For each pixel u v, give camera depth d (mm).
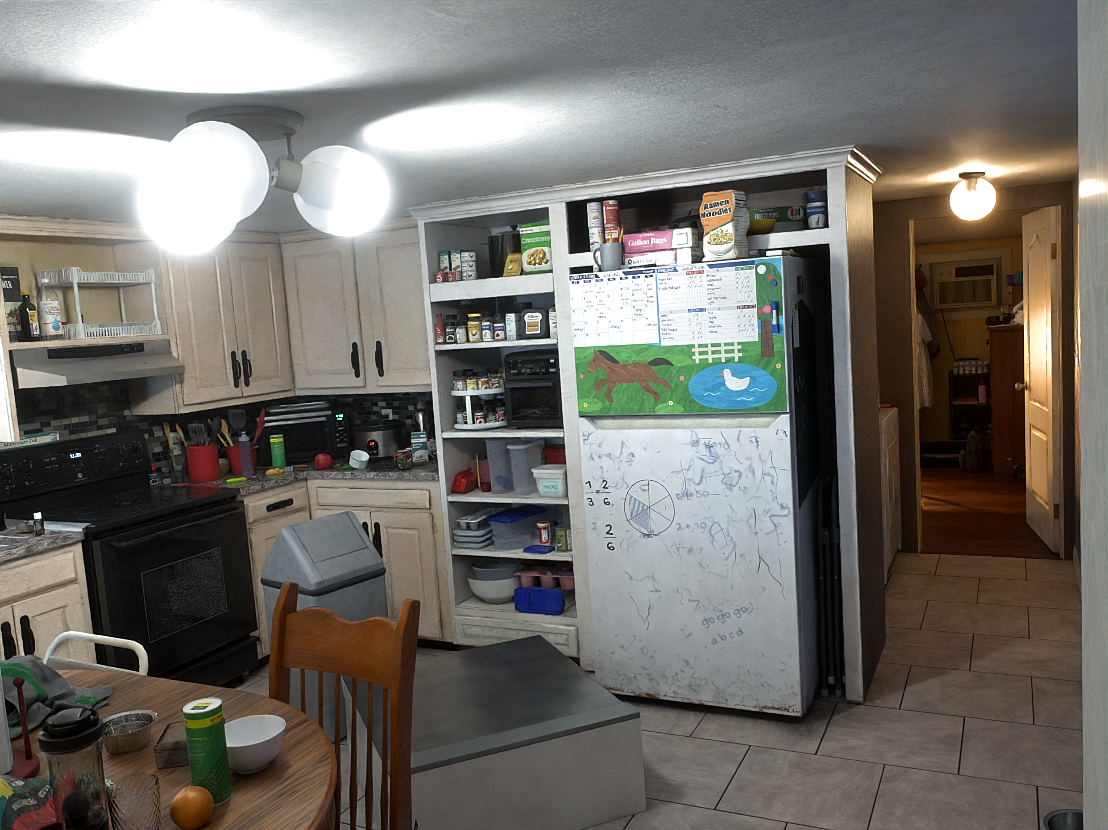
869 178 3944
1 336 3619
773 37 1919
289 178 2340
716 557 3536
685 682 3659
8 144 2416
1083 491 252
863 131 3102
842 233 3446
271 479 4514
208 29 1628
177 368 4155
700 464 3516
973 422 9129
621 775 2940
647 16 1724
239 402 4727
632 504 3658
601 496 3712
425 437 4741
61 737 1504
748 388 3398
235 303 4685
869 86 2435
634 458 3629
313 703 3633
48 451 4035
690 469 3536
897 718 3512
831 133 3098
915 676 3883
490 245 4369
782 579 3436
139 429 4470
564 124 2651
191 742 1663
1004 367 7775
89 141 2447
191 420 4855
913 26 1910
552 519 4382
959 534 6064
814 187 4060
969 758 3176
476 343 4183
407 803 1995
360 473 4555
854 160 3506
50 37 1612
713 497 3510
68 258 4219
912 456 5636
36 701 2136
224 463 4804
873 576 3952
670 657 3673
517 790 2809
